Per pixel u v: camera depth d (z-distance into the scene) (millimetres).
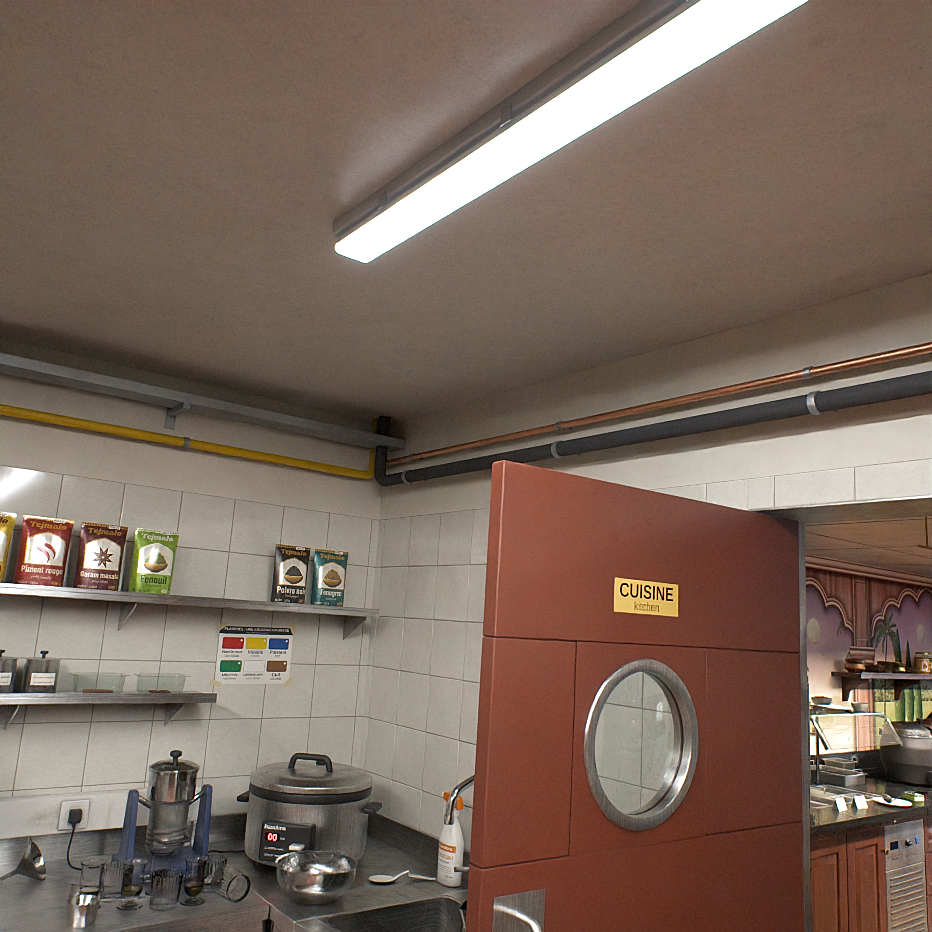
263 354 2701
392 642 3271
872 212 1579
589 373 2629
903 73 1192
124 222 1819
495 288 2050
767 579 2020
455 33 1169
